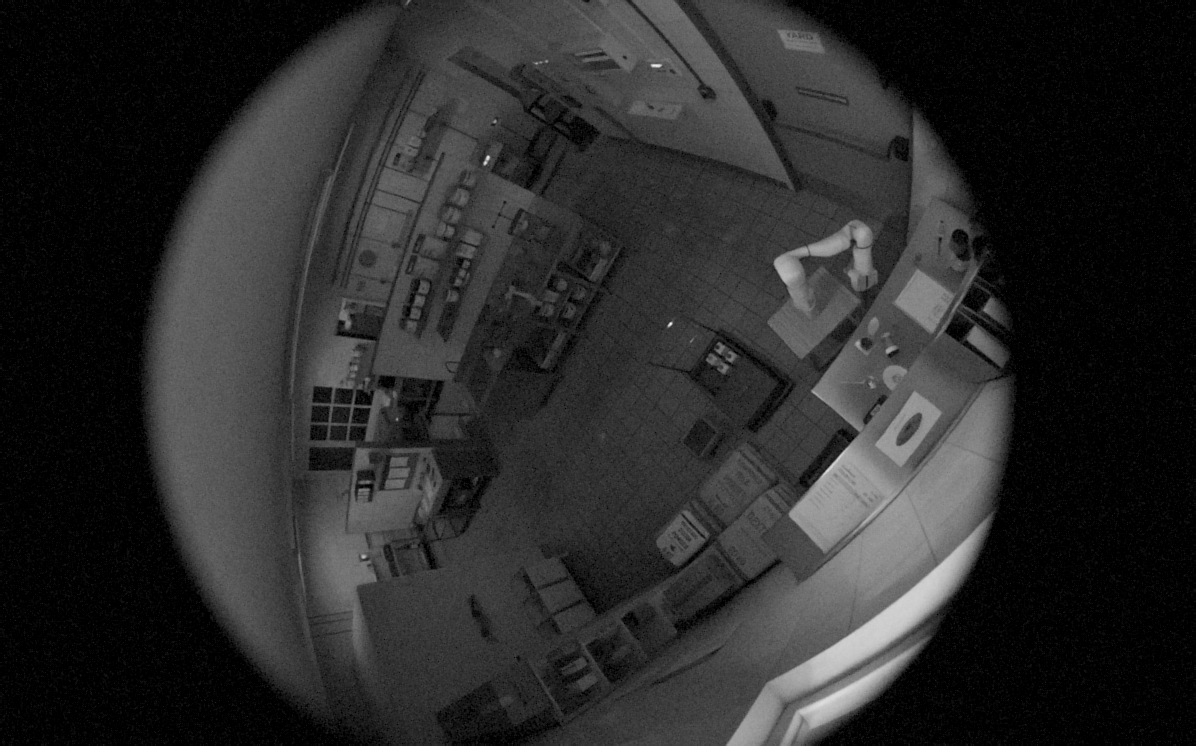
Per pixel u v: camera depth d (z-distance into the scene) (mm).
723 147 2417
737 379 2256
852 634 406
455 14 1810
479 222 3125
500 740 1705
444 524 5279
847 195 1900
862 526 897
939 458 686
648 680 1304
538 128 5062
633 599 2249
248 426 469
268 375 802
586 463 3816
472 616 3009
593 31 1561
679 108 2079
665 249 3279
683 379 3055
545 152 4868
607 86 2278
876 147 1217
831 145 1502
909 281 1185
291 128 318
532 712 1330
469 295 3580
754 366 2175
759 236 2593
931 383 808
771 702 448
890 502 848
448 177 2686
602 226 3927
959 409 731
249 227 280
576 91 2456
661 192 3342
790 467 2315
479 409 3813
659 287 3307
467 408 5923
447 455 4808
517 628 3167
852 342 1396
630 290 3564
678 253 3169
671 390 3135
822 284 1600
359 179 4142
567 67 2037
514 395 3929
